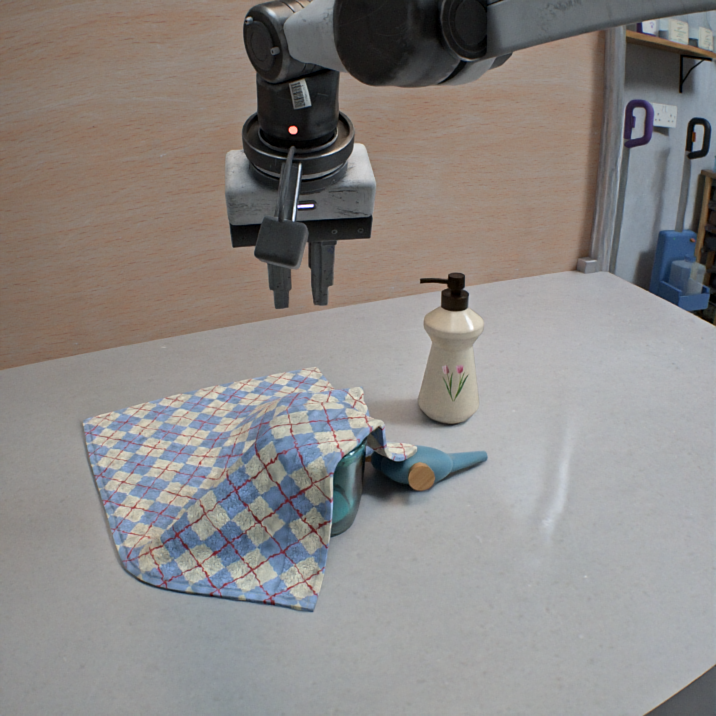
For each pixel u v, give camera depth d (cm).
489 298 103.3
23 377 80.8
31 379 80.2
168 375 80.7
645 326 92.4
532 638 42.1
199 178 82.7
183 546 48.2
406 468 57.0
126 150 77.0
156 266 86.0
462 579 48.1
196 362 83.9
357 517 55.4
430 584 47.7
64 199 76.5
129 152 77.3
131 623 43.8
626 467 60.3
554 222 109.8
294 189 32.6
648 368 79.7
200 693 38.3
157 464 62.2
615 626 42.2
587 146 105.0
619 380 76.9
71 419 70.8
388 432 67.8
